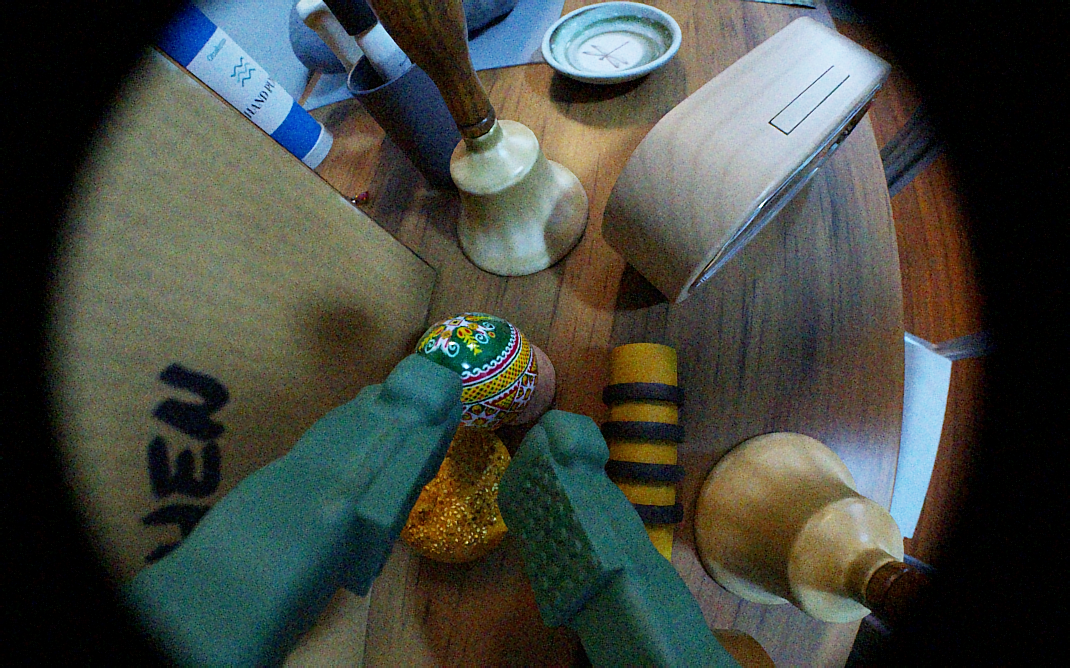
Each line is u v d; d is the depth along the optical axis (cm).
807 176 13.2
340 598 13.9
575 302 16.8
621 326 15.9
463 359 8.9
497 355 9.4
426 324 19.0
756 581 10.0
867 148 13.5
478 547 13.2
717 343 14.4
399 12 6.6
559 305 17.0
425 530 13.0
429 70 8.8
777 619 11.0
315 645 12.1
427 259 20.0
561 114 19.6
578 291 16.9
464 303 18.6
